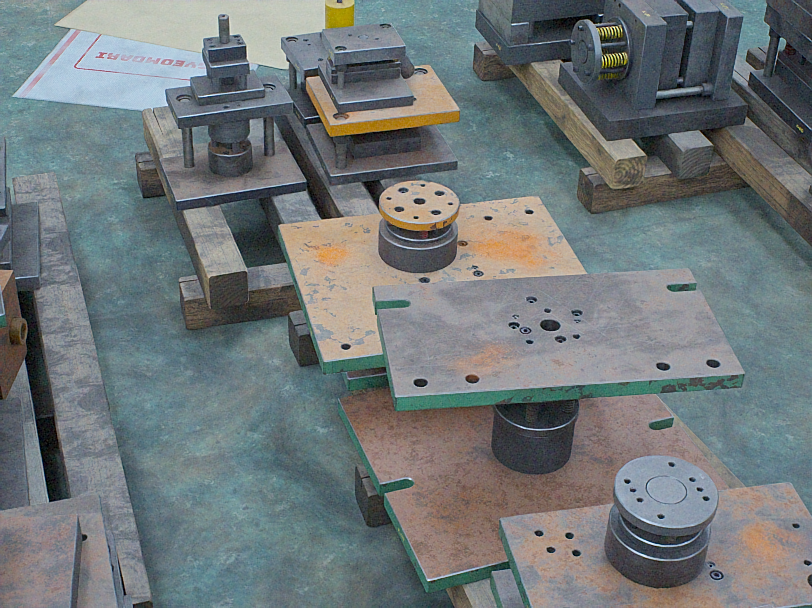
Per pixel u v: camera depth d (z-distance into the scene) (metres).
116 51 3.241
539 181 2.814
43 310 2.178
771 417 2.230
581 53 2.691
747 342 2.391
